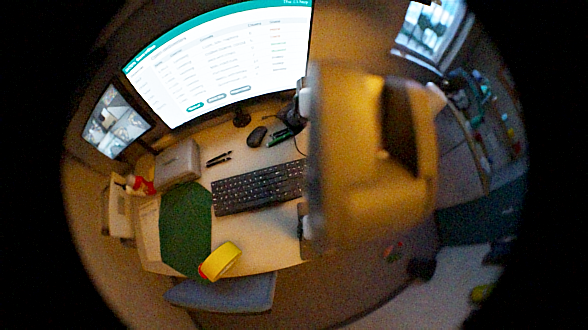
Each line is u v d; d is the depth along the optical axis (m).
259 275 0.356
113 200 0.237
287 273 0.921
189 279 0.304
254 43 0.249
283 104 0.621
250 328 0.613
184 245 0.354
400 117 0.072
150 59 0.131
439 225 0.992
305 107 0.217
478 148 0.462
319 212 0.065
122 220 0.266
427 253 0.901
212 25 0.158
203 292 0.228
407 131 0.068
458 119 0.557
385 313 0.533
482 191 0.359
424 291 0.475
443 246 0.832
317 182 0.068
